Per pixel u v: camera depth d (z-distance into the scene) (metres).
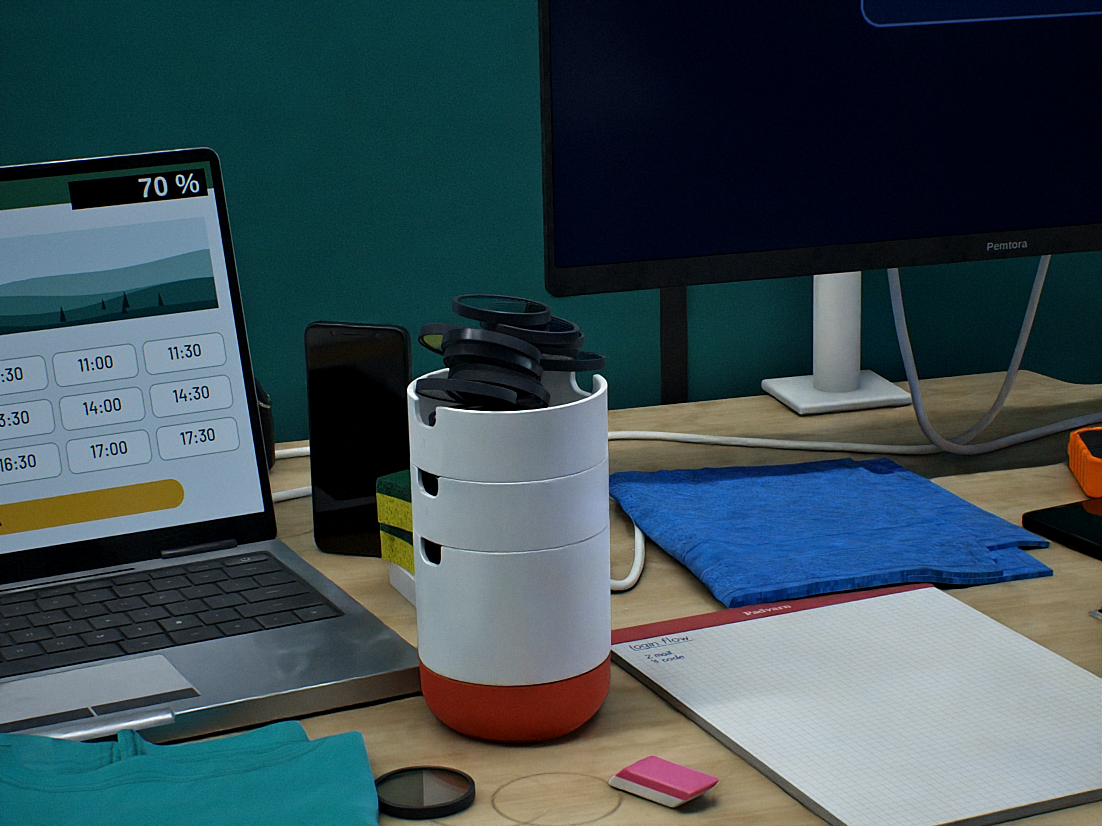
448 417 1.222
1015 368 1.696
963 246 1.612
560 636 1.250
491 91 1.814
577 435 1.230
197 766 1.234
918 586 1.462
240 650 1.357
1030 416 1.832
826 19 1.548
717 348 1.913
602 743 1.267
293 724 1.273
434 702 1.277
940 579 1.472
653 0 1.514
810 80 1.555
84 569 1.491
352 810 1.149
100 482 1.499
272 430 1.729
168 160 1.533
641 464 1.737
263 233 1.794
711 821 1.175
